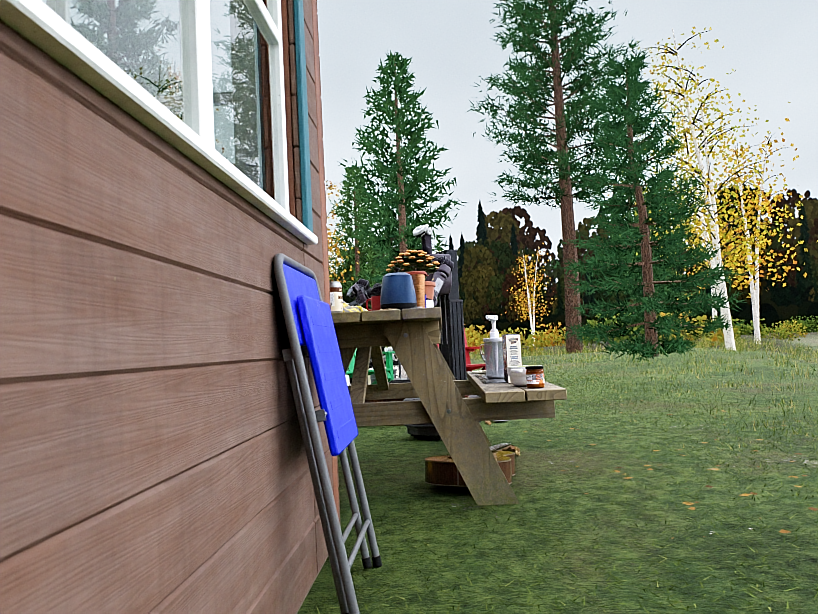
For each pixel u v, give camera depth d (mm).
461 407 2468
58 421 628
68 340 652
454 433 2464
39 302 608
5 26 580
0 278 556
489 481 2448
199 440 981
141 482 790
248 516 1197
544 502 2439
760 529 1951
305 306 1490
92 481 682
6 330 560
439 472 2660
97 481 691
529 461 3282
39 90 626
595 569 1705
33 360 595
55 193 643
